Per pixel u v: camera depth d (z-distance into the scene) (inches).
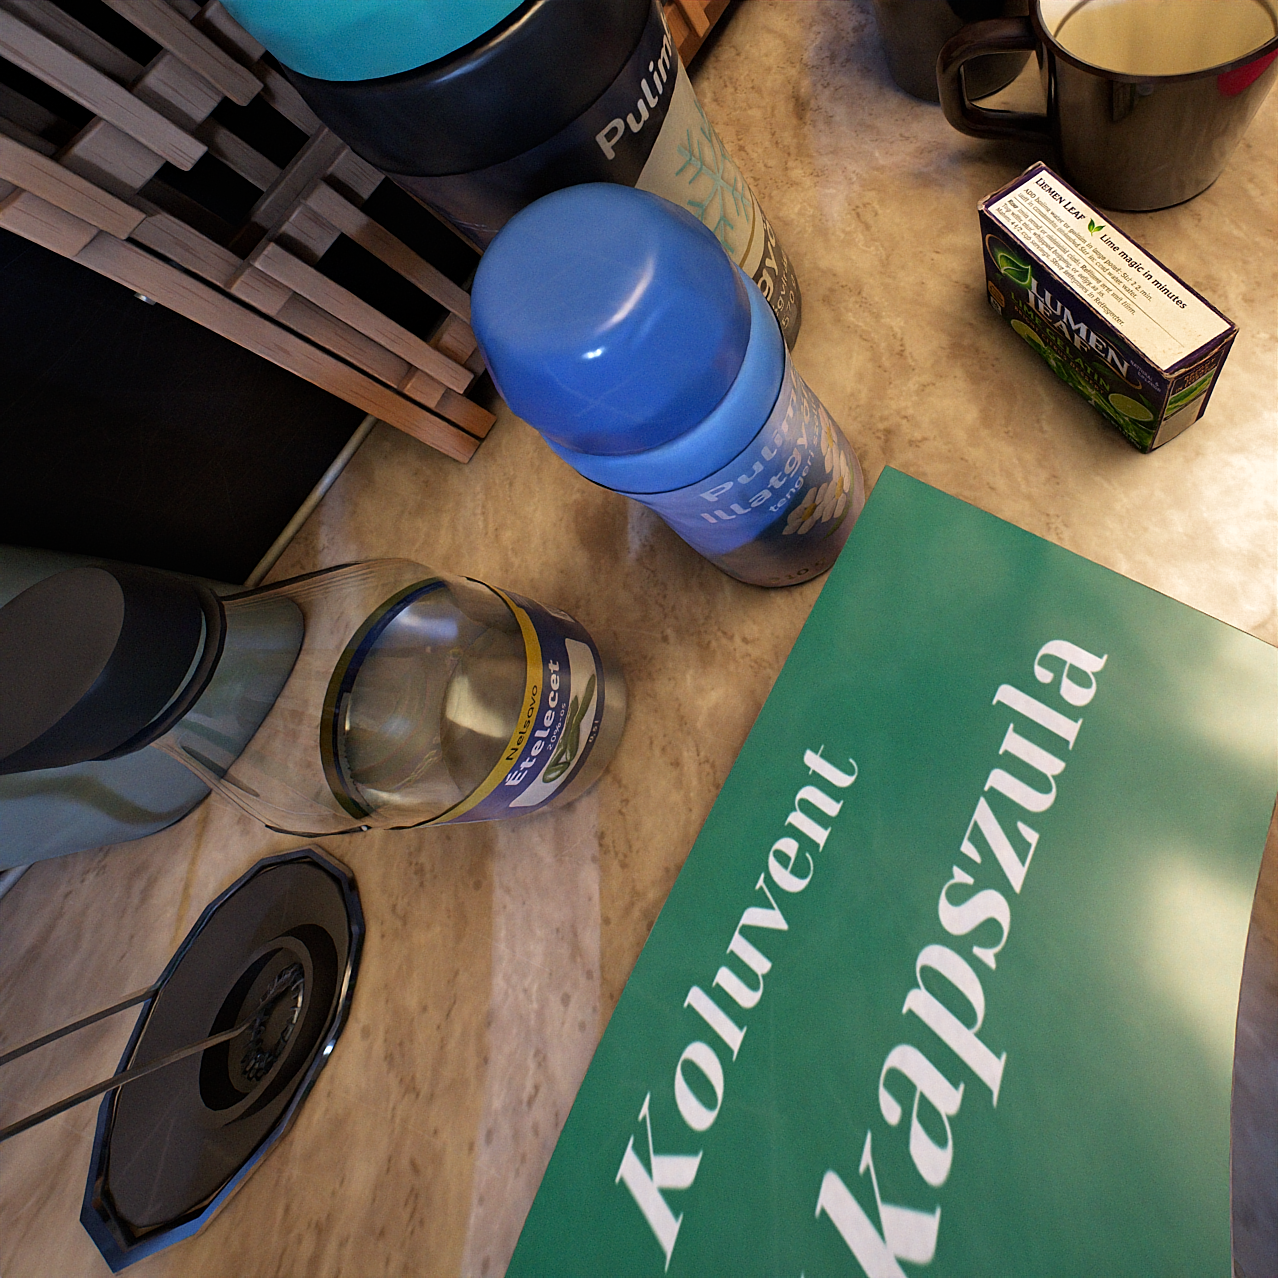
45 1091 13.06
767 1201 6.96
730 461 8.56
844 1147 6.93
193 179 12.71
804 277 15.43
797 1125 7.04
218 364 13.91
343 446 16.47
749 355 8.19
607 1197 7.25
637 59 8.85
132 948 13.47
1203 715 7.38
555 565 14.22
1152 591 7.89
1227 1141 6.50
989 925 7.16
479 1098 11.34
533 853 12.30
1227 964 6.76
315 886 12.89
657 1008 7.57
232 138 11.84
